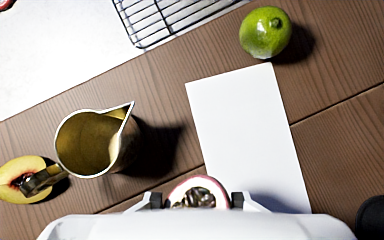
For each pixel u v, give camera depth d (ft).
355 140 1.071
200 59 1.120
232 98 1.097
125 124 0.948
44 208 1.135
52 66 1.430
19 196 1.071
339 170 1.070
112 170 0.937
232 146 1.089
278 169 1.075
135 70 1.134
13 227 1.140
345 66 1.084
